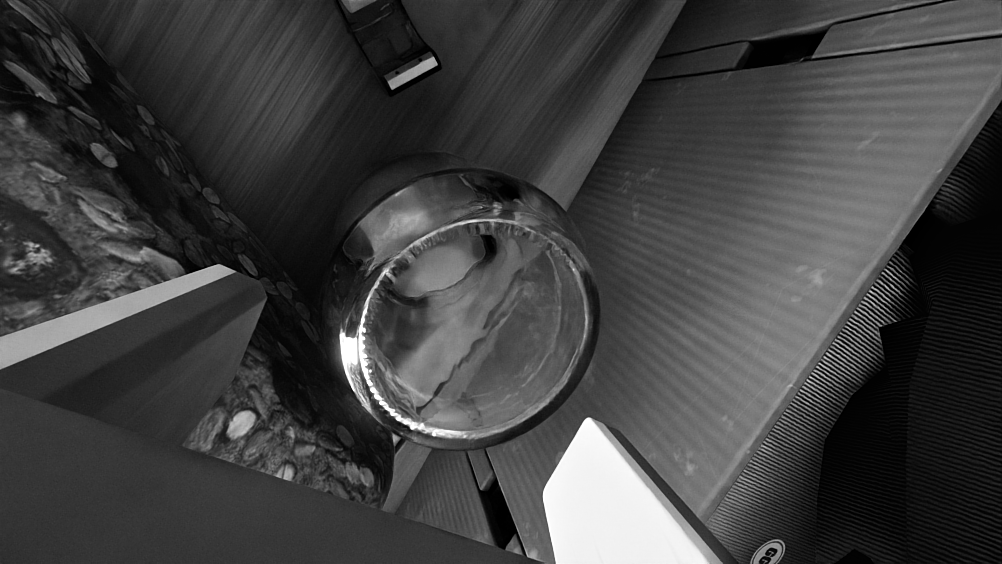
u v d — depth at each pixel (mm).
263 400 153
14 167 116
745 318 145
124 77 195
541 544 181
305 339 205
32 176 118
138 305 50
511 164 260
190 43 203
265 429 154
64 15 179
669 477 145
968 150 149
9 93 119
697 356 154
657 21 258
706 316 158
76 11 189
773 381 129
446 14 227
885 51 141
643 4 253
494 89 245
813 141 150
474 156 253
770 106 172
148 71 202
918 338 141
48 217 119
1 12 133
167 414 53
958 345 118
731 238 162
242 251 201
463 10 229
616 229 224
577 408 195
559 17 243
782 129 163
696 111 209
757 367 135
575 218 264
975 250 122
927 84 126
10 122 117
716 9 228
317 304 254
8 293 113
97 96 158
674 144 213
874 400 151
